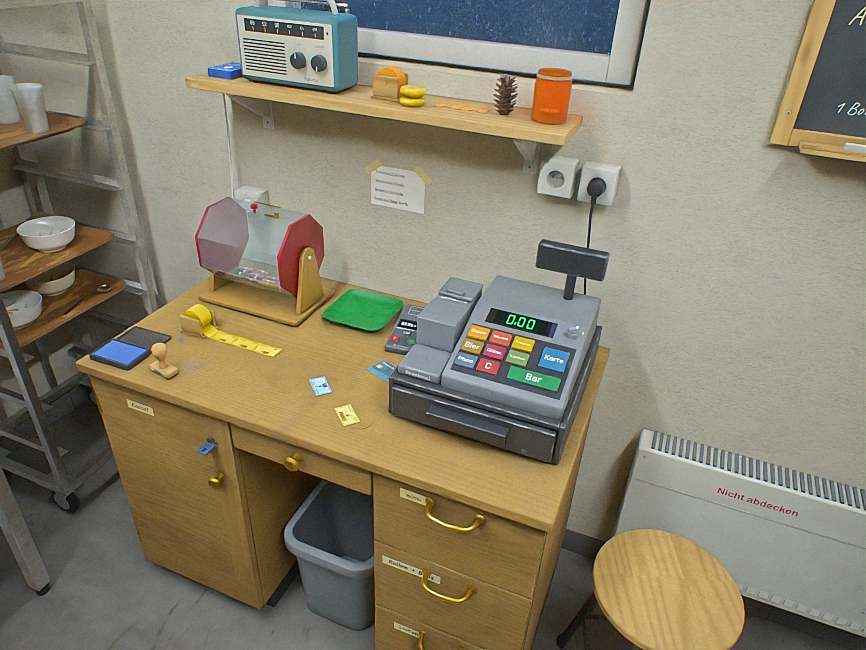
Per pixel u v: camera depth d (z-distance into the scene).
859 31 1.097
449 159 1.516
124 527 1.990
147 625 1.722
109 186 1.862
